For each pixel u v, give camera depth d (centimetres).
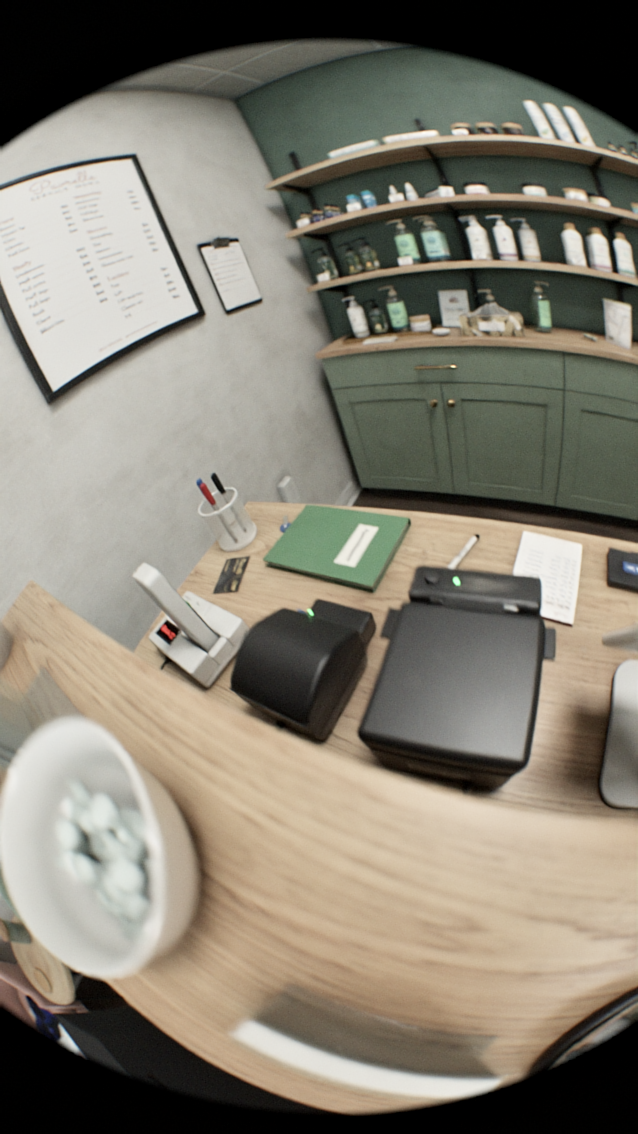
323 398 158.7
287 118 47.5
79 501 72.8
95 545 79.3
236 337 104.5
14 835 9.3
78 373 61.7
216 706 18.4
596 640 35.7
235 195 74.8
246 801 14.3
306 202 93.4
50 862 10.1
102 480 77.6
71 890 9.4
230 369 106.6
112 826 11.2
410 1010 5.2
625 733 26.1
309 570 56.1
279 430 136.2
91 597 80.1
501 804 11.3
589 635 36.5
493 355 103.3
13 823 9.8
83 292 52.4
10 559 58.2
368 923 9.1
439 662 28.0
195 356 92.7
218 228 77.9
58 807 12.8
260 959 8.3
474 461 145.1
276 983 7.2
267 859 12.1
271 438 133.1
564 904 6.9
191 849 10.7
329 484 176.5
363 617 44.5
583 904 6.5
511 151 37.1
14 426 52.0
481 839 10.5
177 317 80.8
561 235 60.4
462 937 7.6
